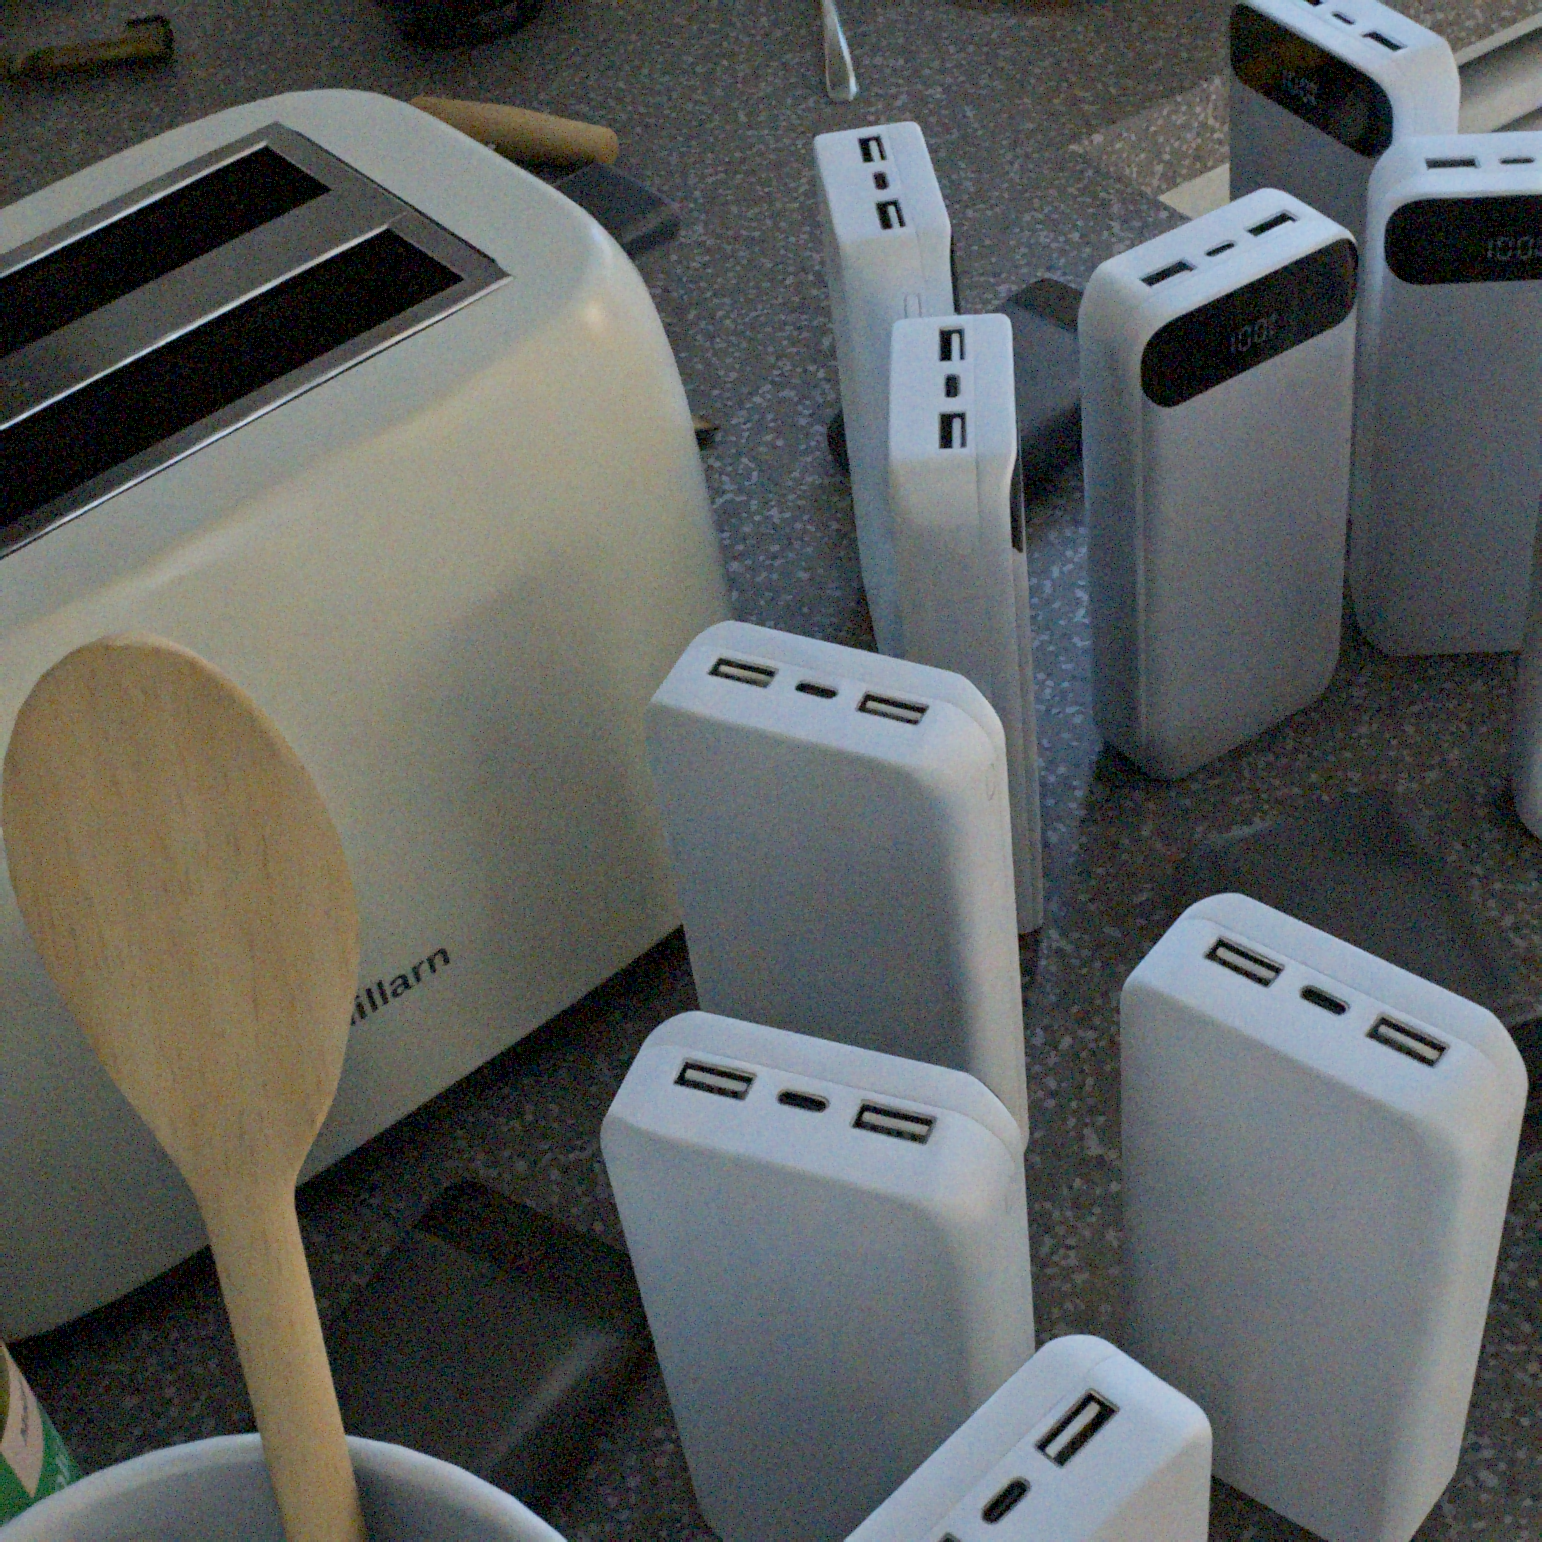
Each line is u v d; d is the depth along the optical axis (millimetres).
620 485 546
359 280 555
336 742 525
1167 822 661
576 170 927
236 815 305
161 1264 571
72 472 532
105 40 1019
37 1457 417
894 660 493
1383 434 642
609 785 587
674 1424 549
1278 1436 496
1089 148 907
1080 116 916
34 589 476
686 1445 497
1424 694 684
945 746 477
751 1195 419
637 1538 530
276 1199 331
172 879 313
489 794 561
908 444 541
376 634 517
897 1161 408
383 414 503
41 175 975
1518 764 630
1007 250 858
